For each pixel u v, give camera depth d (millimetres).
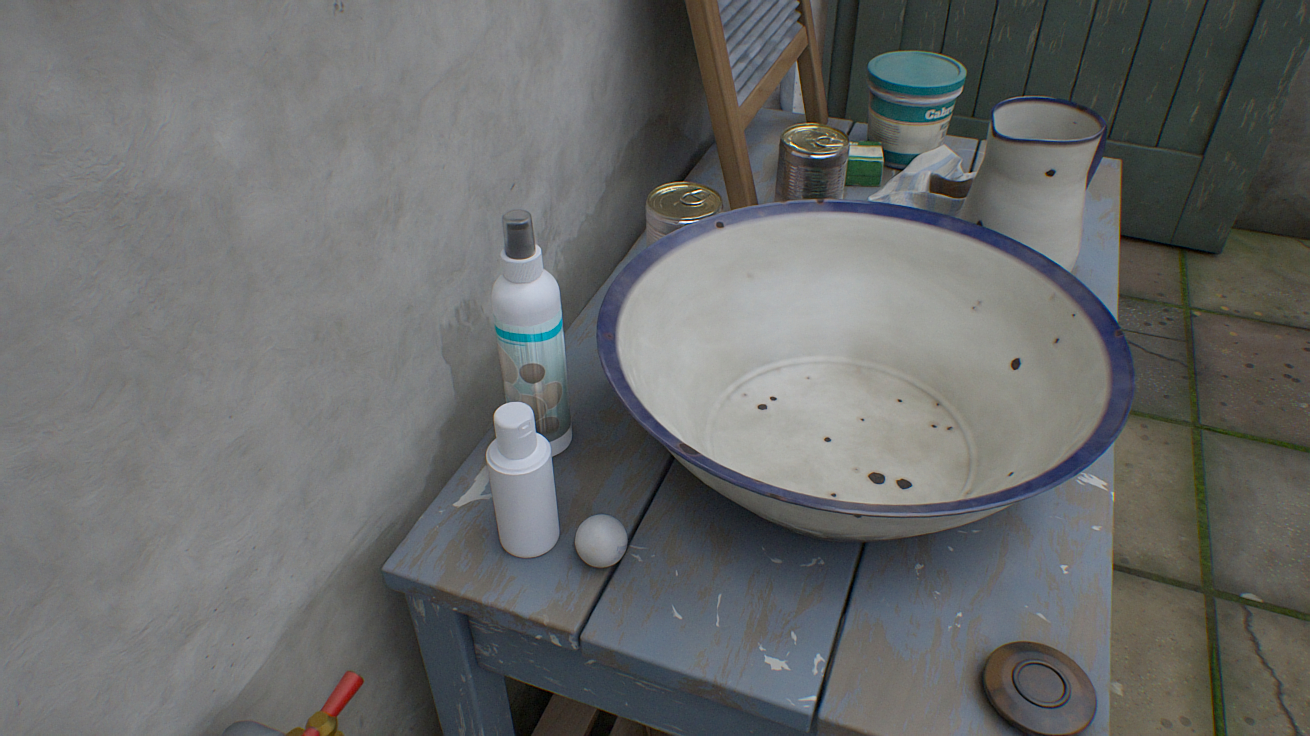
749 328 859
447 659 759
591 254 1025
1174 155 2082
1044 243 901
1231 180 2061
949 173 1150
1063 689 596
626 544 685
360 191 628
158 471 518
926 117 1131
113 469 489
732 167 992
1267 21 1870
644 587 681
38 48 404
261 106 529
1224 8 1898
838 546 709
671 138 1186
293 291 587
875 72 1134
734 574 689
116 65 440
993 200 903
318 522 666
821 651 637
